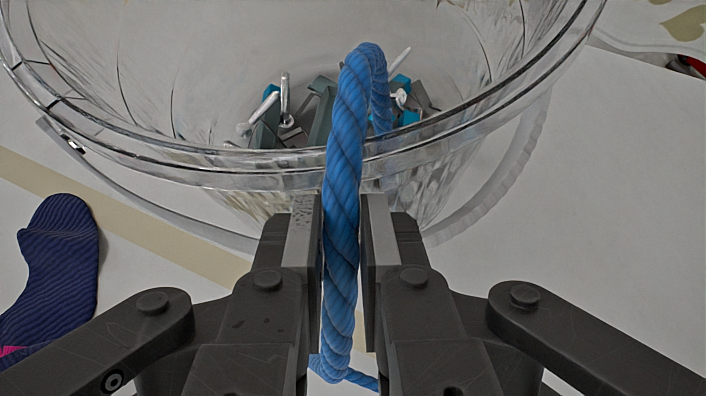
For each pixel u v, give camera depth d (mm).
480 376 59
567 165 452
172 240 438
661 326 386
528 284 85
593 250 416
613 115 474
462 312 86
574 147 460
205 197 456
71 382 63
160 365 75
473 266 415
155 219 448
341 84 128
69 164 479
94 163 478
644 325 387
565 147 461
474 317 84
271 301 80
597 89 488
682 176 442
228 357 61
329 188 117
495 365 80
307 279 93
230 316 76
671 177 442
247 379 58
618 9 475
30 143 492
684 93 481
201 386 57
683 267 405
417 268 87
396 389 63
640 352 69
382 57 166
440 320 76
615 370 66
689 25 467
